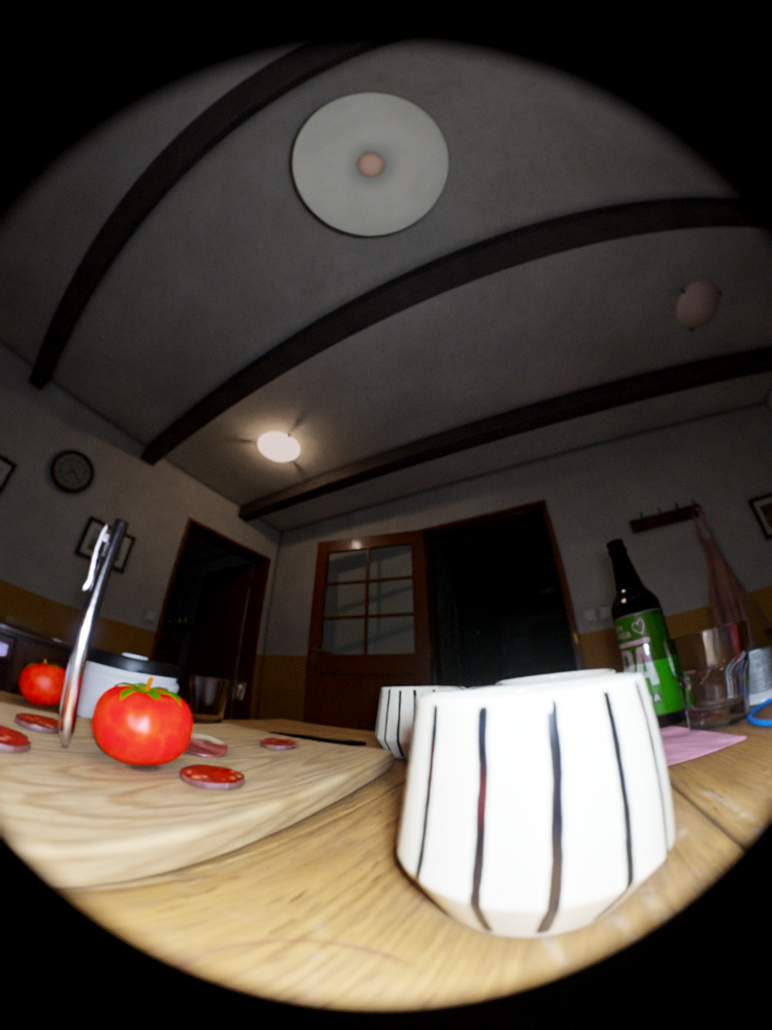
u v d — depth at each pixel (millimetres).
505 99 470
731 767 82
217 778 118
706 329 1104
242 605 2901
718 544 1345
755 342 1031
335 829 113
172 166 587
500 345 1457
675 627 1326
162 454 2020
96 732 106
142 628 1793
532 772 55
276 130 604
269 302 1263
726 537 1327
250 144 638
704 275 854
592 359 1455
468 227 962
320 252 1072
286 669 2501
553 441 2069
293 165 420
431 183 479
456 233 990
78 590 1466
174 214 825
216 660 2747
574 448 2116
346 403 1842
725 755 99
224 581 3243
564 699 62
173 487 2276
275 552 3201
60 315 985
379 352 1532
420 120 346
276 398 1793
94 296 1049
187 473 2424
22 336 1082
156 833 59
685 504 1552
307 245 1041
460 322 1362
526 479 2236
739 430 1464
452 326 1385
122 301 1120
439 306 1295
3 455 1128
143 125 429
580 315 1243
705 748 121
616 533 1736
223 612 3012
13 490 1180
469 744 67
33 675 185
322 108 310
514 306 1259
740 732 118
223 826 80
